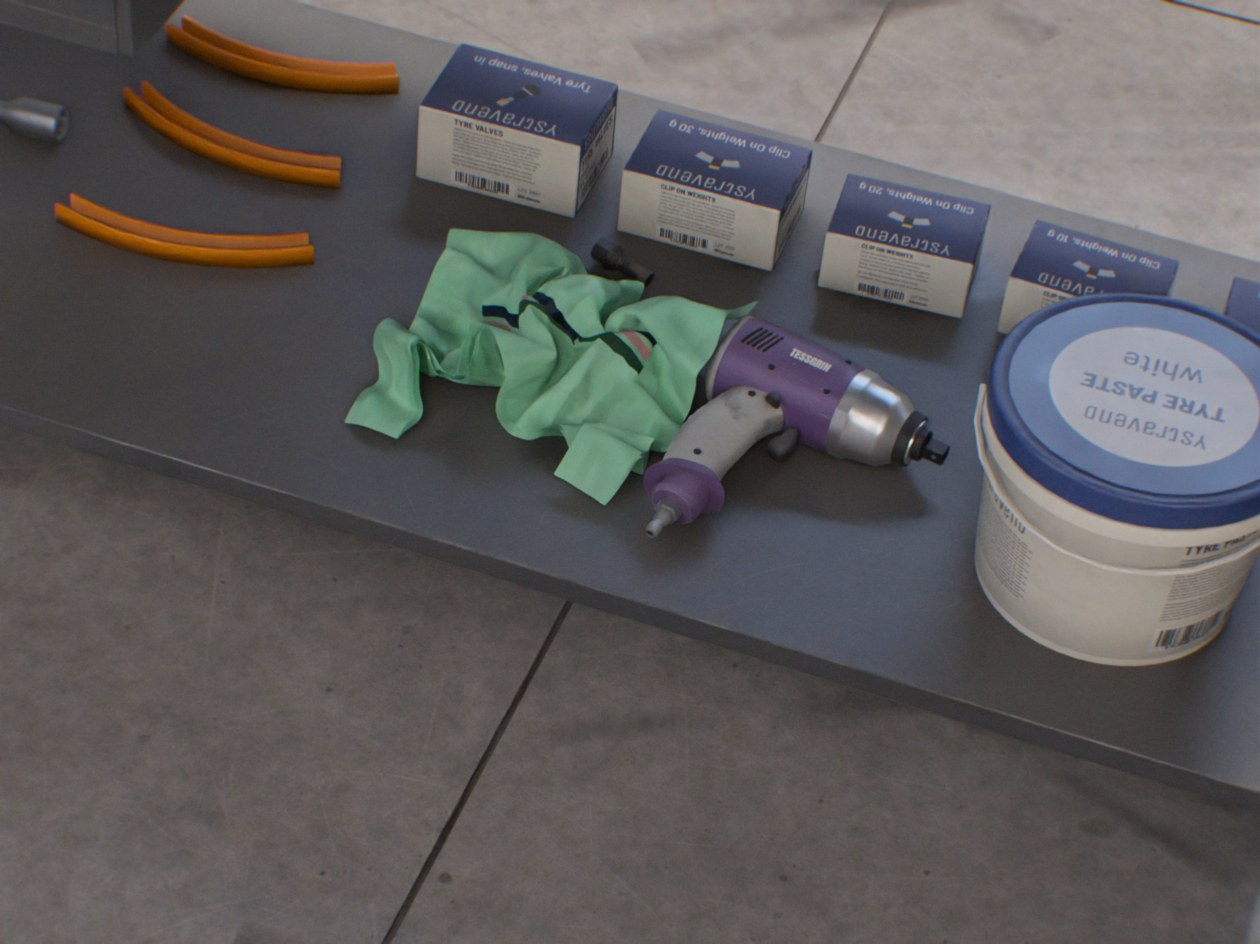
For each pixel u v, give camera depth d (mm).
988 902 2044
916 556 2047
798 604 2004
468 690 2153
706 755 2124
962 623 2002
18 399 2096
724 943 2001
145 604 2192
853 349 2206
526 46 2756
